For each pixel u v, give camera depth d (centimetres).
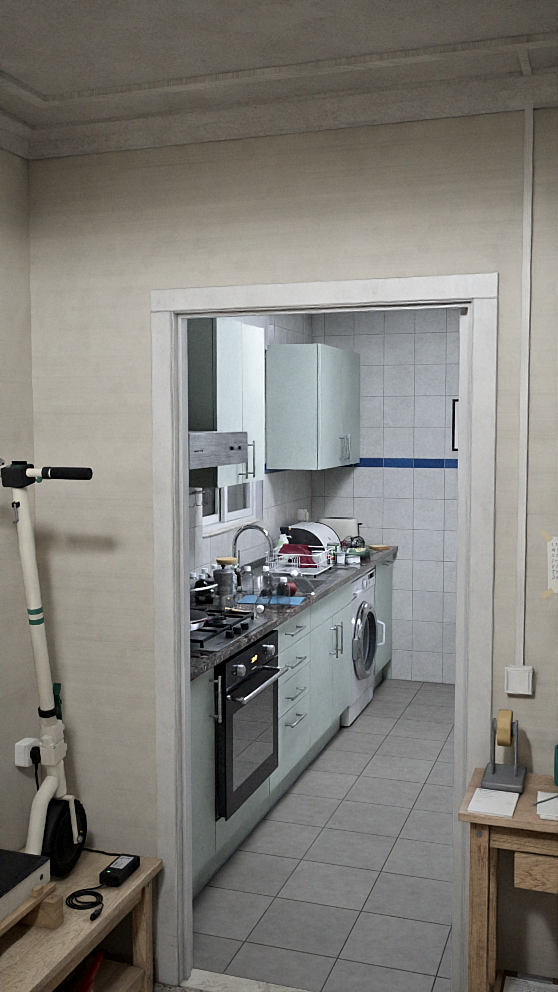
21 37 219.5
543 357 251.6
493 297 253.8
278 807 437.3
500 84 245.3
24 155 292.1
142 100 263.0
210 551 493.1
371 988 298.1
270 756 400.5
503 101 248.4
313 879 368.8
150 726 296.7
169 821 295.9
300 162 268.5
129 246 287.0
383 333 637.5
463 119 253.6
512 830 232.9
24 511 255.2
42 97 257.8
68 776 307.5
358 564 563.7
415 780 469.6
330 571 540.6
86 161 289.5
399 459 640.3
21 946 244.5
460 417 269.9
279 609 430.8
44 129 285.1
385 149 260.7
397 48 226.5
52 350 297.9
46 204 294.8
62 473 248.2
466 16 208.6
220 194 276.7
